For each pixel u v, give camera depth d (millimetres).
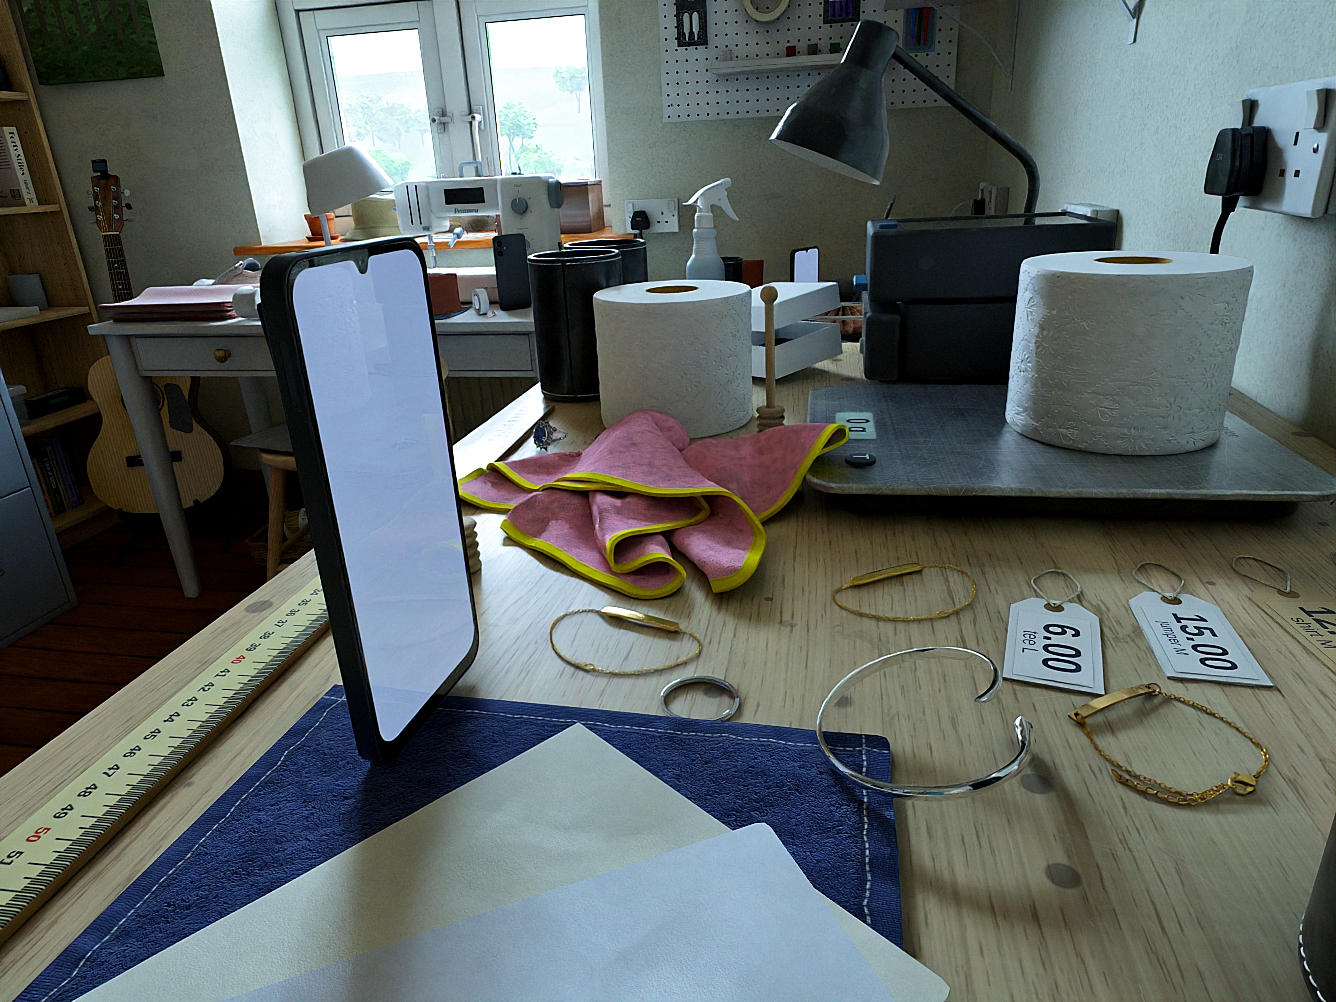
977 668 334
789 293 767
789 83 2118
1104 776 274
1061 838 250
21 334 2777
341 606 262
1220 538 432
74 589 2418
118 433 2533
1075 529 450
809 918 222
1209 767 275
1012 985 207
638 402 623
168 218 2611
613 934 220
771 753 285
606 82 2222
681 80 2164
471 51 2560
